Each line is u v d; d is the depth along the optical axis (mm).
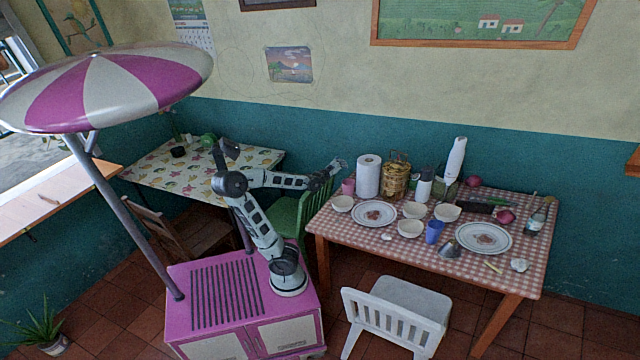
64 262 2479
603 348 1845
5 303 2236
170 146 2742
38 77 852
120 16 2240
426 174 1677
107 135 2432
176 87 804
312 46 1806
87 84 776
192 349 1645
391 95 1776
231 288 1732
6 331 2300
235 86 2265
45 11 1890
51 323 2170
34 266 2312
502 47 1389
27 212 1936
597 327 1932
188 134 2677
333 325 2174
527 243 1522
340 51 1750
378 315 1712
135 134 2613
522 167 1697
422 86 1667
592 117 1413
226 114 2495
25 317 2375
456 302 2172
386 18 1536
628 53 1230
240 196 1294
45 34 1937
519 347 1911
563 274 2007
